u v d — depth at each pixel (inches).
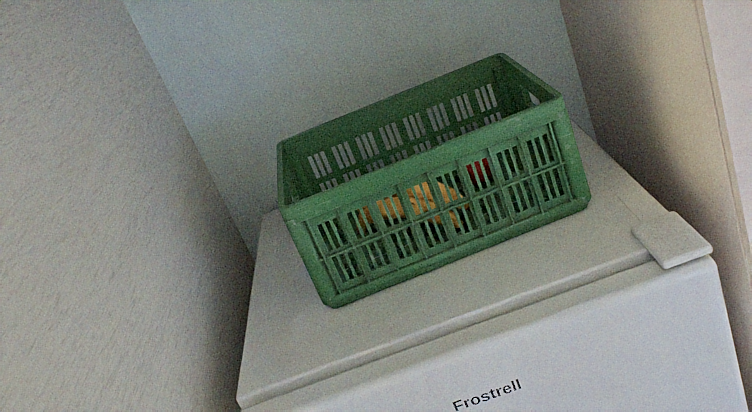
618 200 41.87
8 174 30.20
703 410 37.91
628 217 40.02
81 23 43.85
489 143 39.73
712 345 36.41
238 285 54.98
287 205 39.94
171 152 51.22
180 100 56.08
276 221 56.78
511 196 45.92
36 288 29.16
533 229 42.28
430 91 50.13
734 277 40.76
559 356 35.95
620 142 53.21
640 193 41.68
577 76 57.77
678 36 36.09
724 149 35.95
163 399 36.30
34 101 34.65
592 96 56.10
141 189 43.46
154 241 42.49
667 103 40.97
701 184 40.45
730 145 35.05
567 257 38.82
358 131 50.52
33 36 37.04
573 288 37.52
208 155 57.88
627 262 37.19
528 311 36.31
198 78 55.56
